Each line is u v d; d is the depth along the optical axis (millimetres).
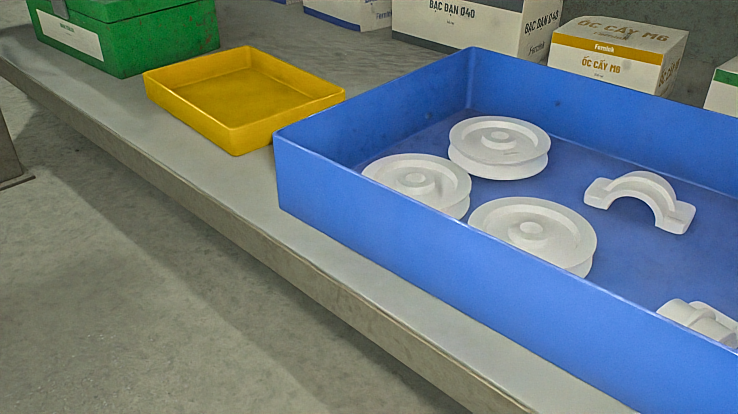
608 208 518
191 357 683
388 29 915
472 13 772
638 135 566
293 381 655
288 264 490
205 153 606
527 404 358
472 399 389
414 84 600
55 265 817
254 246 520
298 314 738
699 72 771
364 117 563
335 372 664
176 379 658
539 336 378
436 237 405
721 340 359
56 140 1109
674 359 320
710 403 316
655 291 432
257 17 967
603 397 361
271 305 751
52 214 915
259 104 693
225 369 669
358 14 884
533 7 739
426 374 415
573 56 684
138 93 727
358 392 642
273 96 711
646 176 500
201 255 833
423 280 432
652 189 494
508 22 744
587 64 679
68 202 942
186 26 799
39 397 639
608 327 340
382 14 907
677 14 841
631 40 660
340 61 809
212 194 545
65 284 785
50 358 683
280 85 737
